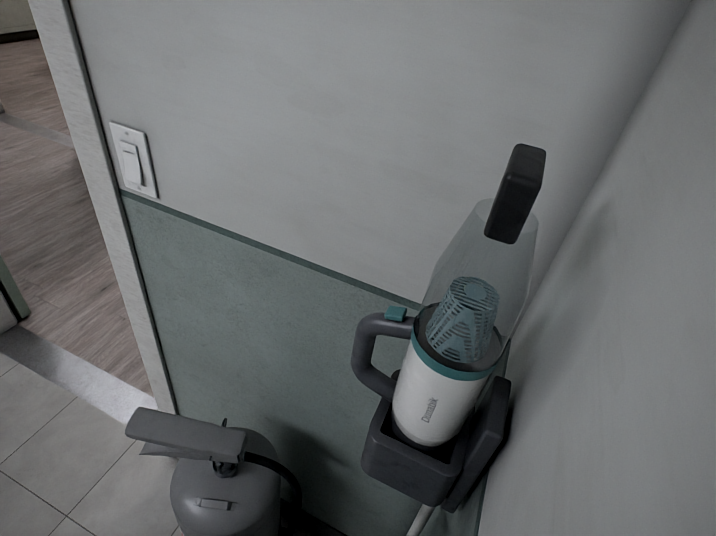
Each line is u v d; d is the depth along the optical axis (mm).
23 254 2026
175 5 493
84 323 1746
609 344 234
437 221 504
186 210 687
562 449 246
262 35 468
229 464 733
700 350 152
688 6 315
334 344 715
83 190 2512
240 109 535
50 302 1813
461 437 435
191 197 665
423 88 427
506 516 304
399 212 519
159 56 542
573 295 339
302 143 524
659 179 249
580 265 351
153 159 654
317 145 516
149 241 779
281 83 491
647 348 191
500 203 256
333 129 495
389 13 403
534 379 365
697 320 161
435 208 496
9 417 1407
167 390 1096
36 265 1978
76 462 1321
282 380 850
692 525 126
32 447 1341
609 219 318
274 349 800
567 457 235
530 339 438
